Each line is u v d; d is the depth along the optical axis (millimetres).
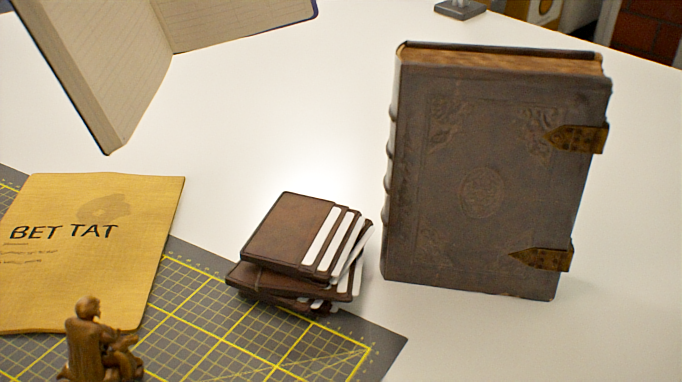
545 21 2648
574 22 2772
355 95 858
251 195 679
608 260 610
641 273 597
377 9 1100
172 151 742
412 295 568
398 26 1044
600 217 661
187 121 796
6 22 1015
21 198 656
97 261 583
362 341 522
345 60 942
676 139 782
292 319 539
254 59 938
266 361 505
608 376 506
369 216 654
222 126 788
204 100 839
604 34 2663
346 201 673
